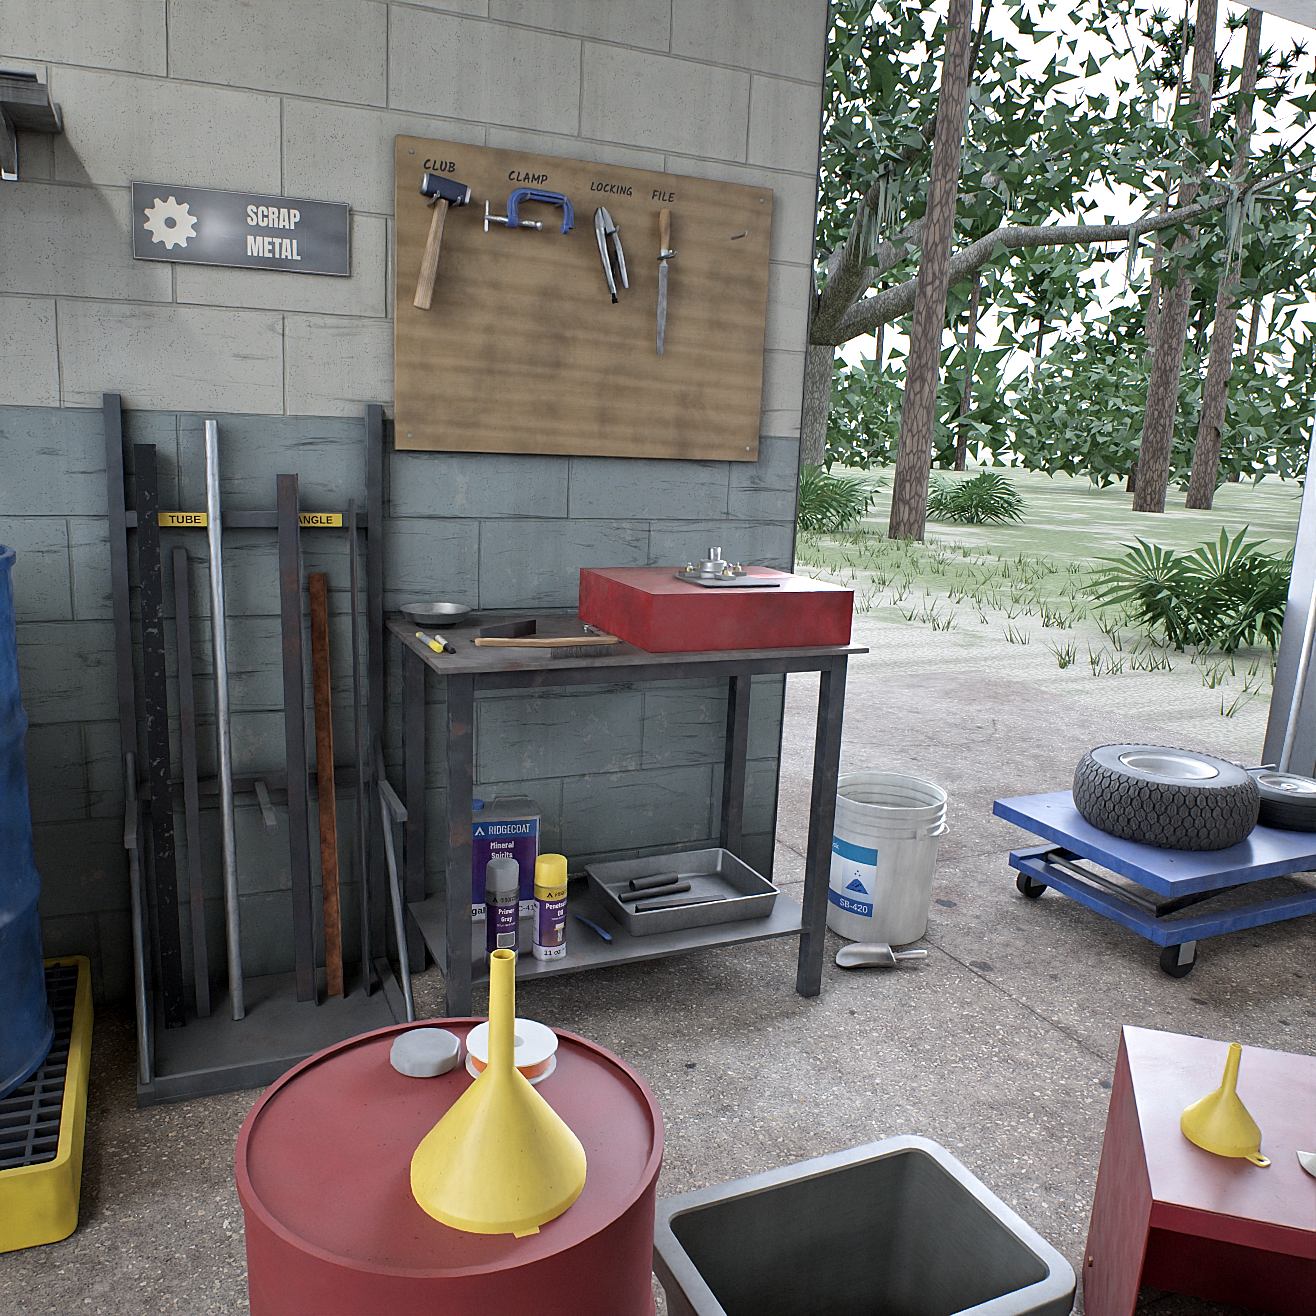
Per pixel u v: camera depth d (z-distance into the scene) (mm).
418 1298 820
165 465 2130
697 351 2516
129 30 1952
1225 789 2642
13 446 2015
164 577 2171
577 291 2373
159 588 2091
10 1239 1573
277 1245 848
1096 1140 1973
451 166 2213
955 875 3196
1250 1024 2402
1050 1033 2340
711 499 2632
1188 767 2885
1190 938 2589
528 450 2401
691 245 2458
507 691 2519
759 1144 1931
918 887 2710
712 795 2804
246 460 2190
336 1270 821
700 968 2571
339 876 2444
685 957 2623
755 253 2525
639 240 2406
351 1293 827
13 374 1991
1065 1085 2147
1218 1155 1268
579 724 2610
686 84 2399
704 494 2622
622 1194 924
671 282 2456
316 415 2227
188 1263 1583
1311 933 2884
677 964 2586
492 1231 870
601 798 2675
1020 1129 2000
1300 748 3855
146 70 1977
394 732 2430
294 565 2222
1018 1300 1194
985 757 4439
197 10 1990
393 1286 813
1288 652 3882
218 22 2008
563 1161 915
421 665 2348
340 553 2303
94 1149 1821
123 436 2089
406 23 2142
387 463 2305
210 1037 2159
